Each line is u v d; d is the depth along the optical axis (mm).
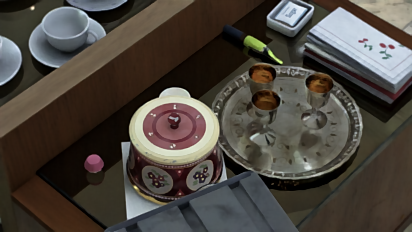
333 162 1610
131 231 575
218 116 1682
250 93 1735
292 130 1674
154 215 577
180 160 1484
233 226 573
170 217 577
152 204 1558
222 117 1692
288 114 1701
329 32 1776
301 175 1588
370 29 1790
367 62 1724
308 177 1584
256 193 590
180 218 576
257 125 1681
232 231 570
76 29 1816
